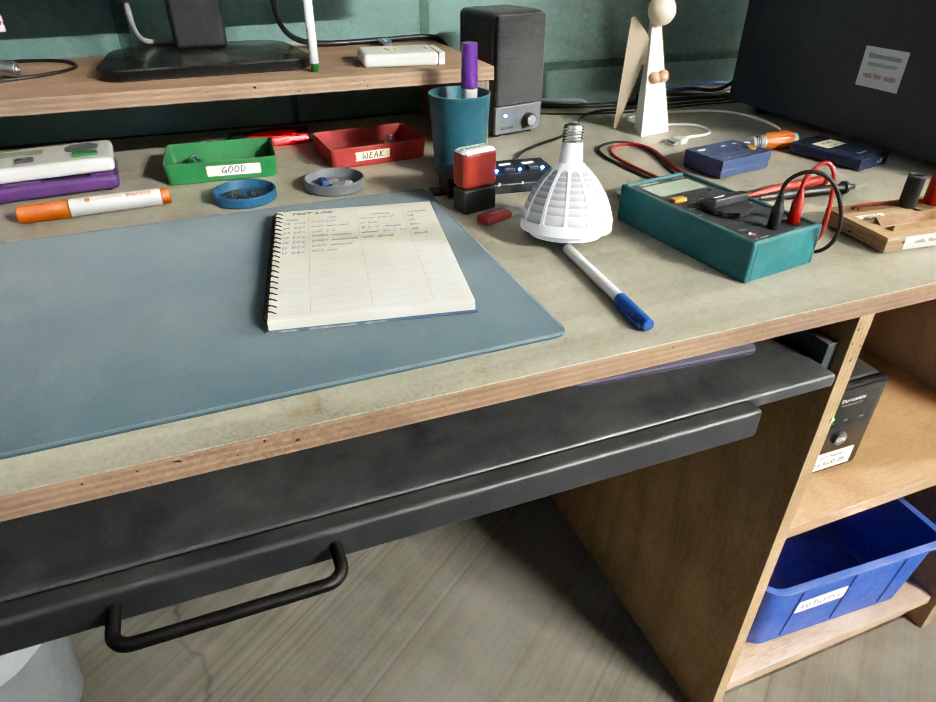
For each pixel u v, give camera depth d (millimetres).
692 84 1145
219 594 1151
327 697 998
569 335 458
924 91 747
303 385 404
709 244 543
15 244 582
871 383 769
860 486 820
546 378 425
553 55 1042
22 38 792
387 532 464
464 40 862
